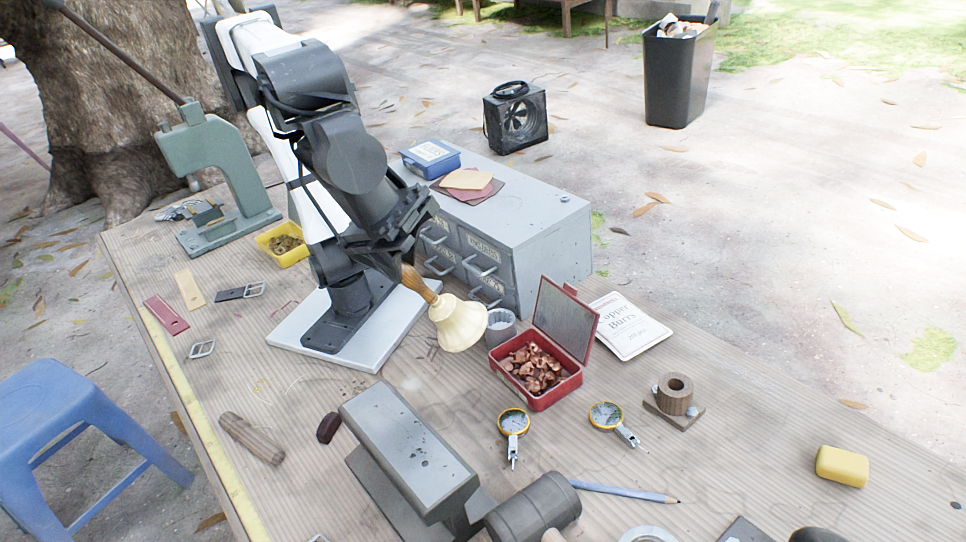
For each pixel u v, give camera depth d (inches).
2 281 112.17
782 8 180.45
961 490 22.63
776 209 94.68
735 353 29.79
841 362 68.23
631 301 34.08
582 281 36.21
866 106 119.22
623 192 105.73
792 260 84.01
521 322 33.99
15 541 64.71
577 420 27.86
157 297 41.32
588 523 23.71
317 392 31.80
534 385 29.13
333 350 32.91
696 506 23.63
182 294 41.17
